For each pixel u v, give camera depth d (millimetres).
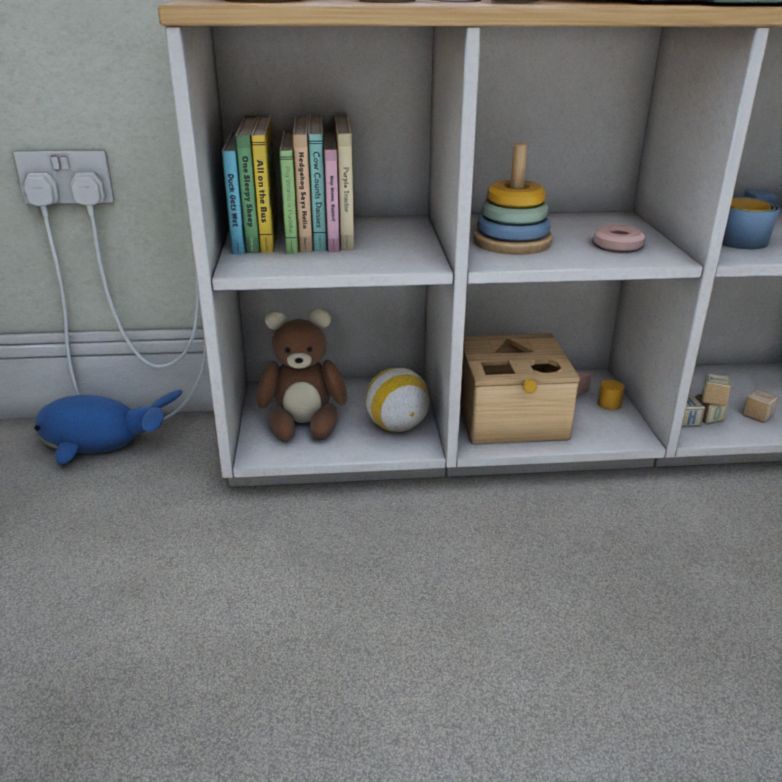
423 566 1116
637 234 1167
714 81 1067
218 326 1117
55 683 931
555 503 1249
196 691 923
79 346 1413
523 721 889
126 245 1344
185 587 1076
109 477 1304
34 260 1342
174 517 1211
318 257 1138
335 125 1182
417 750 855
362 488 1281
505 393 1232
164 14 889
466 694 921
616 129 1293
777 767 840
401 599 1058
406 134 1267
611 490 1281
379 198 1315
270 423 1283
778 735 875
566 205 1350
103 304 1392
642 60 1243
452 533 1182
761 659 971
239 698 914
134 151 1268
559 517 1217
